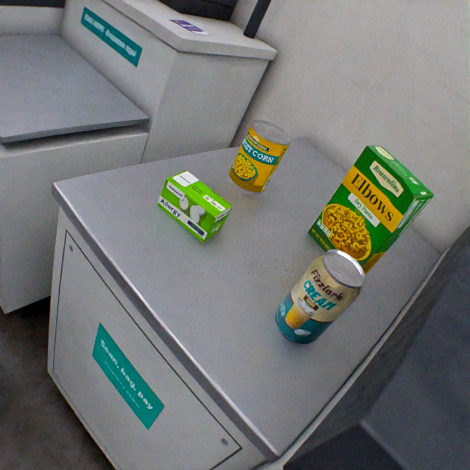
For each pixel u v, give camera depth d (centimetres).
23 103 70.1
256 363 43.9
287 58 97.1
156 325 43.6
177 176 55.1
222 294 49.6
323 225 64.6
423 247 82.7
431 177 82.7
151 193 58.4
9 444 79.4
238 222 61.8
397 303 63.4
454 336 36.1
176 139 96.0
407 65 78.4
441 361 32.5
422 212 86.5
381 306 61.0
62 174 76.9
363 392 32.4
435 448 25.1
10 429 82.0
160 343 46.2
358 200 58.5
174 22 79.2
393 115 84.2
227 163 73.8
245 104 105.7
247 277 53.7
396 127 84.7
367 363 46.3
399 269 71.5
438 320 37.0
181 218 55.2
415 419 26.5
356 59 85.5
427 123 79.7
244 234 60.2
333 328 53.0
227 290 50.4
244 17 101.2
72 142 73.9
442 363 32.4
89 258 52.3
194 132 99.1
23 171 68.8
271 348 46.4
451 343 35.1
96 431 77.4
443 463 24.3
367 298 61.0
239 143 116.0
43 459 80.5
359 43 83.7
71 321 64.7
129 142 84.8
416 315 44.1
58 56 91.0
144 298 44.3
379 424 25.0
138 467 67.6
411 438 25.0
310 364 46.8
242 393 40.3
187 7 87.9
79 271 55.9
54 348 77.2
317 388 44.5
